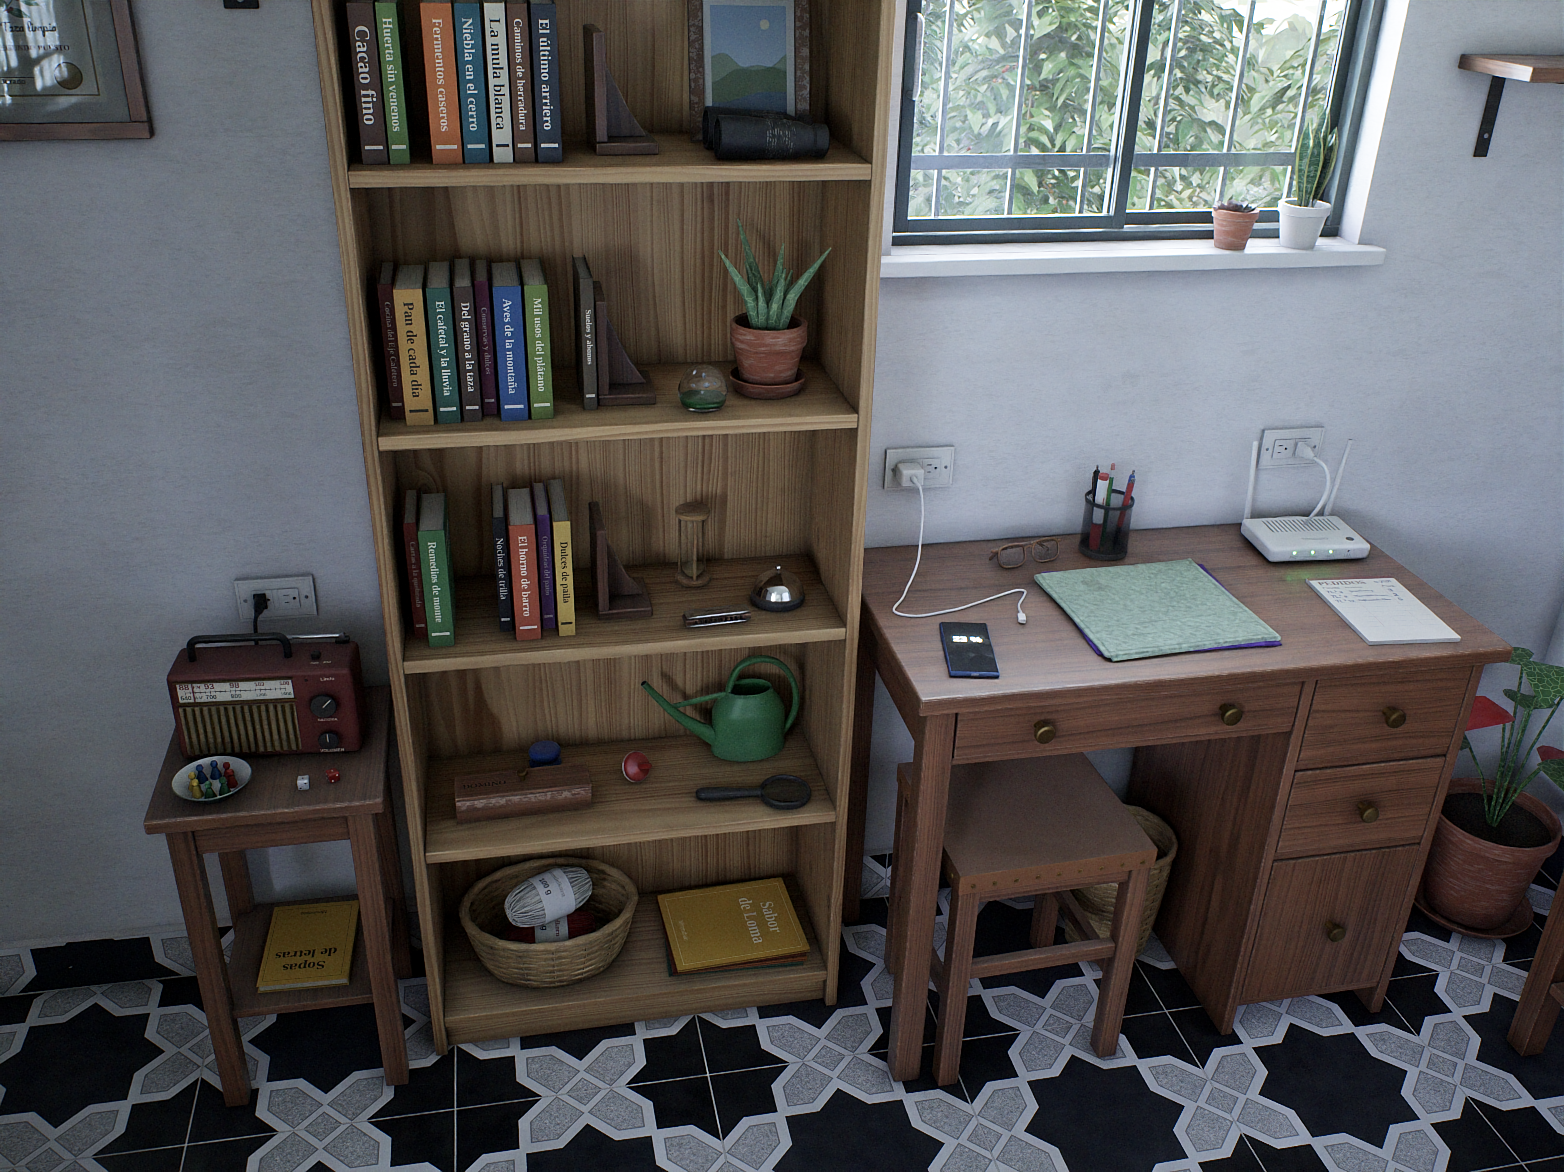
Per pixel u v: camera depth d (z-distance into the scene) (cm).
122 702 218.4
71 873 230.6
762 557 227.6
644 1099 221.5
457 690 228.1
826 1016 238.9
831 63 192.2
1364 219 223.5
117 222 186.4
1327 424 240.0
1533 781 281.1
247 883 229.7
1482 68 209.2
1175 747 246.3
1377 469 246.5
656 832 216.8
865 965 250.5
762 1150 213.1
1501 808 258.2
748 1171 209.6
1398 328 234.1
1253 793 220.9
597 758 234.0
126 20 173.9
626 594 210.9
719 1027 236.0
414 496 201.5
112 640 213.4
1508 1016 242.3
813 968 238.1
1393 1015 242.0
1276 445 238.6
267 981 215.3
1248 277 224.1
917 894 208.0
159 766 224.8
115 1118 215.2
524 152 170.7
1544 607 269.4
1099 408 229.5
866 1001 242.3
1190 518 243.2
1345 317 231.1
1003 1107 221.8
